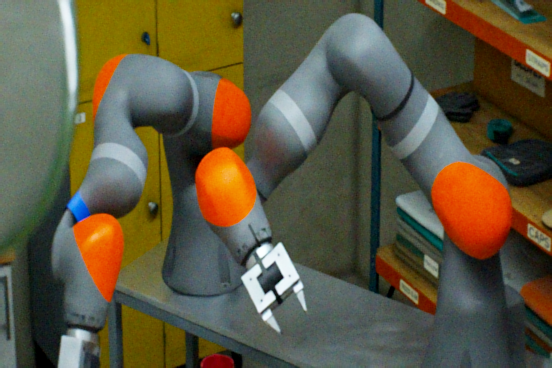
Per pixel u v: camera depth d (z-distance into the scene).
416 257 5.195
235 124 4.289
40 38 1.281
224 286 4.425
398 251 5.283
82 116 5.182
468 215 3.809
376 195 5.250
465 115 5.087
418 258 5.188
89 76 5.159
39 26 1.293
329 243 6.368
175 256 4.434
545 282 4.730
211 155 3.716
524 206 4.617
